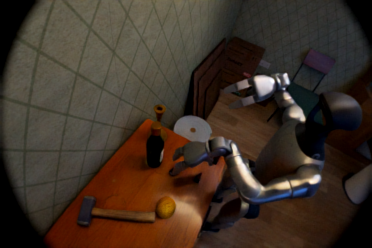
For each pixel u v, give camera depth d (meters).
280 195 0.455
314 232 1.392
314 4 1.655
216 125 2.031
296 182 0.460
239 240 1.275
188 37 0.958
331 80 2.075
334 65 1.948
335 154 2.106
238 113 2.245
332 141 2.143
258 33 2.139
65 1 0.284
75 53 0.368
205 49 1.422
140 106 0.805
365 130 1.813
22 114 0.304
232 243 1.253
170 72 0.954
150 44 0.643
